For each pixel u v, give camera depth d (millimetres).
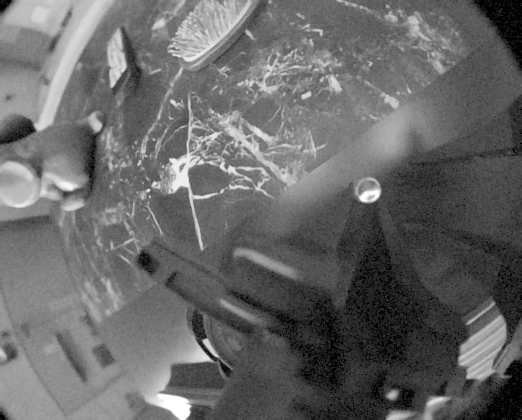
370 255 80
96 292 361
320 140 139
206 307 66
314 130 140
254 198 169
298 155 148
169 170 208
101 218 294
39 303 907
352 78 120
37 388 529
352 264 141
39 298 926
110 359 1007
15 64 386
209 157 183
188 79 183
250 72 154
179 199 206
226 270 193
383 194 125
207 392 230
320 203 147
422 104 100
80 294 433
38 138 187
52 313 957
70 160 232
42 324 846
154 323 268
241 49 154
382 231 75
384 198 125
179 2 176
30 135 187
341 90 126
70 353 900
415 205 115
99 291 351
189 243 208
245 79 157
